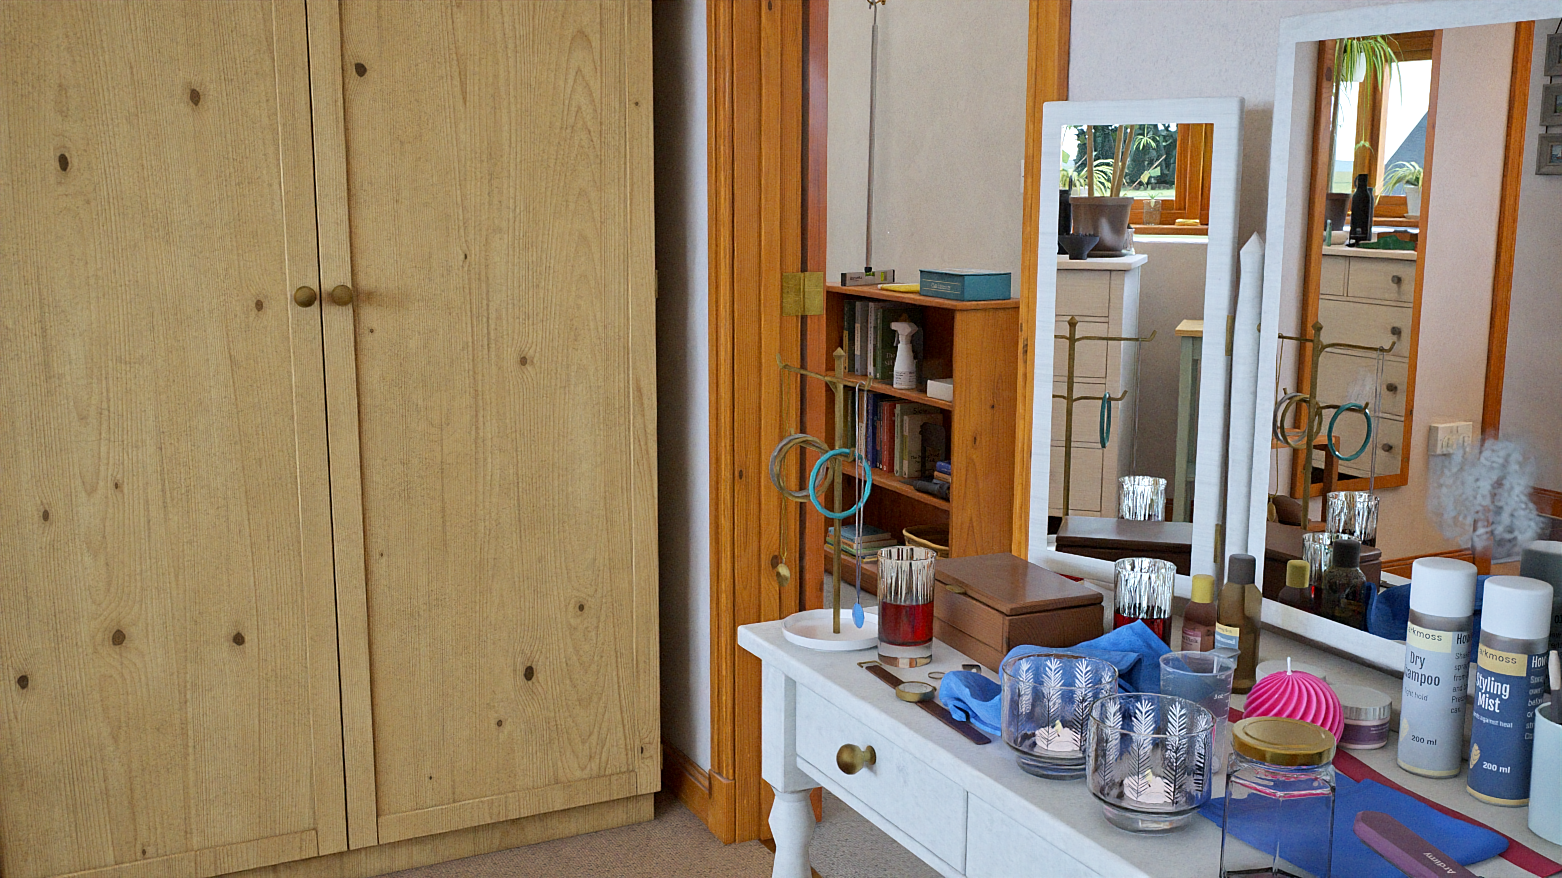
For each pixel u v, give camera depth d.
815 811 2.930
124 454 2.408
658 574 2.855
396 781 2.695
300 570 2.561
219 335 2.443
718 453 2.766
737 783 2.843
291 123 2.434
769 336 2.711
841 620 1.639
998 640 1.474
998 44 4.160
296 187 2.453
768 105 2.639
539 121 2.621
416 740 2.700
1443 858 0.914
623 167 2.702
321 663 2.595
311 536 2.553
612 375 2.755
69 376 2.354
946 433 4.485
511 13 2.570
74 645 2.420
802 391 2.807
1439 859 0.913
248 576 2.524
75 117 2.301
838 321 4.684
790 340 2.744
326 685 2.605
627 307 2.747
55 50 2.275
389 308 2.557
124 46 2.315
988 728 1.327
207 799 2.552
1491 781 1.178
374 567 2.616
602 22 2.643
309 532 2.550
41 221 2.303
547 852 2.826
